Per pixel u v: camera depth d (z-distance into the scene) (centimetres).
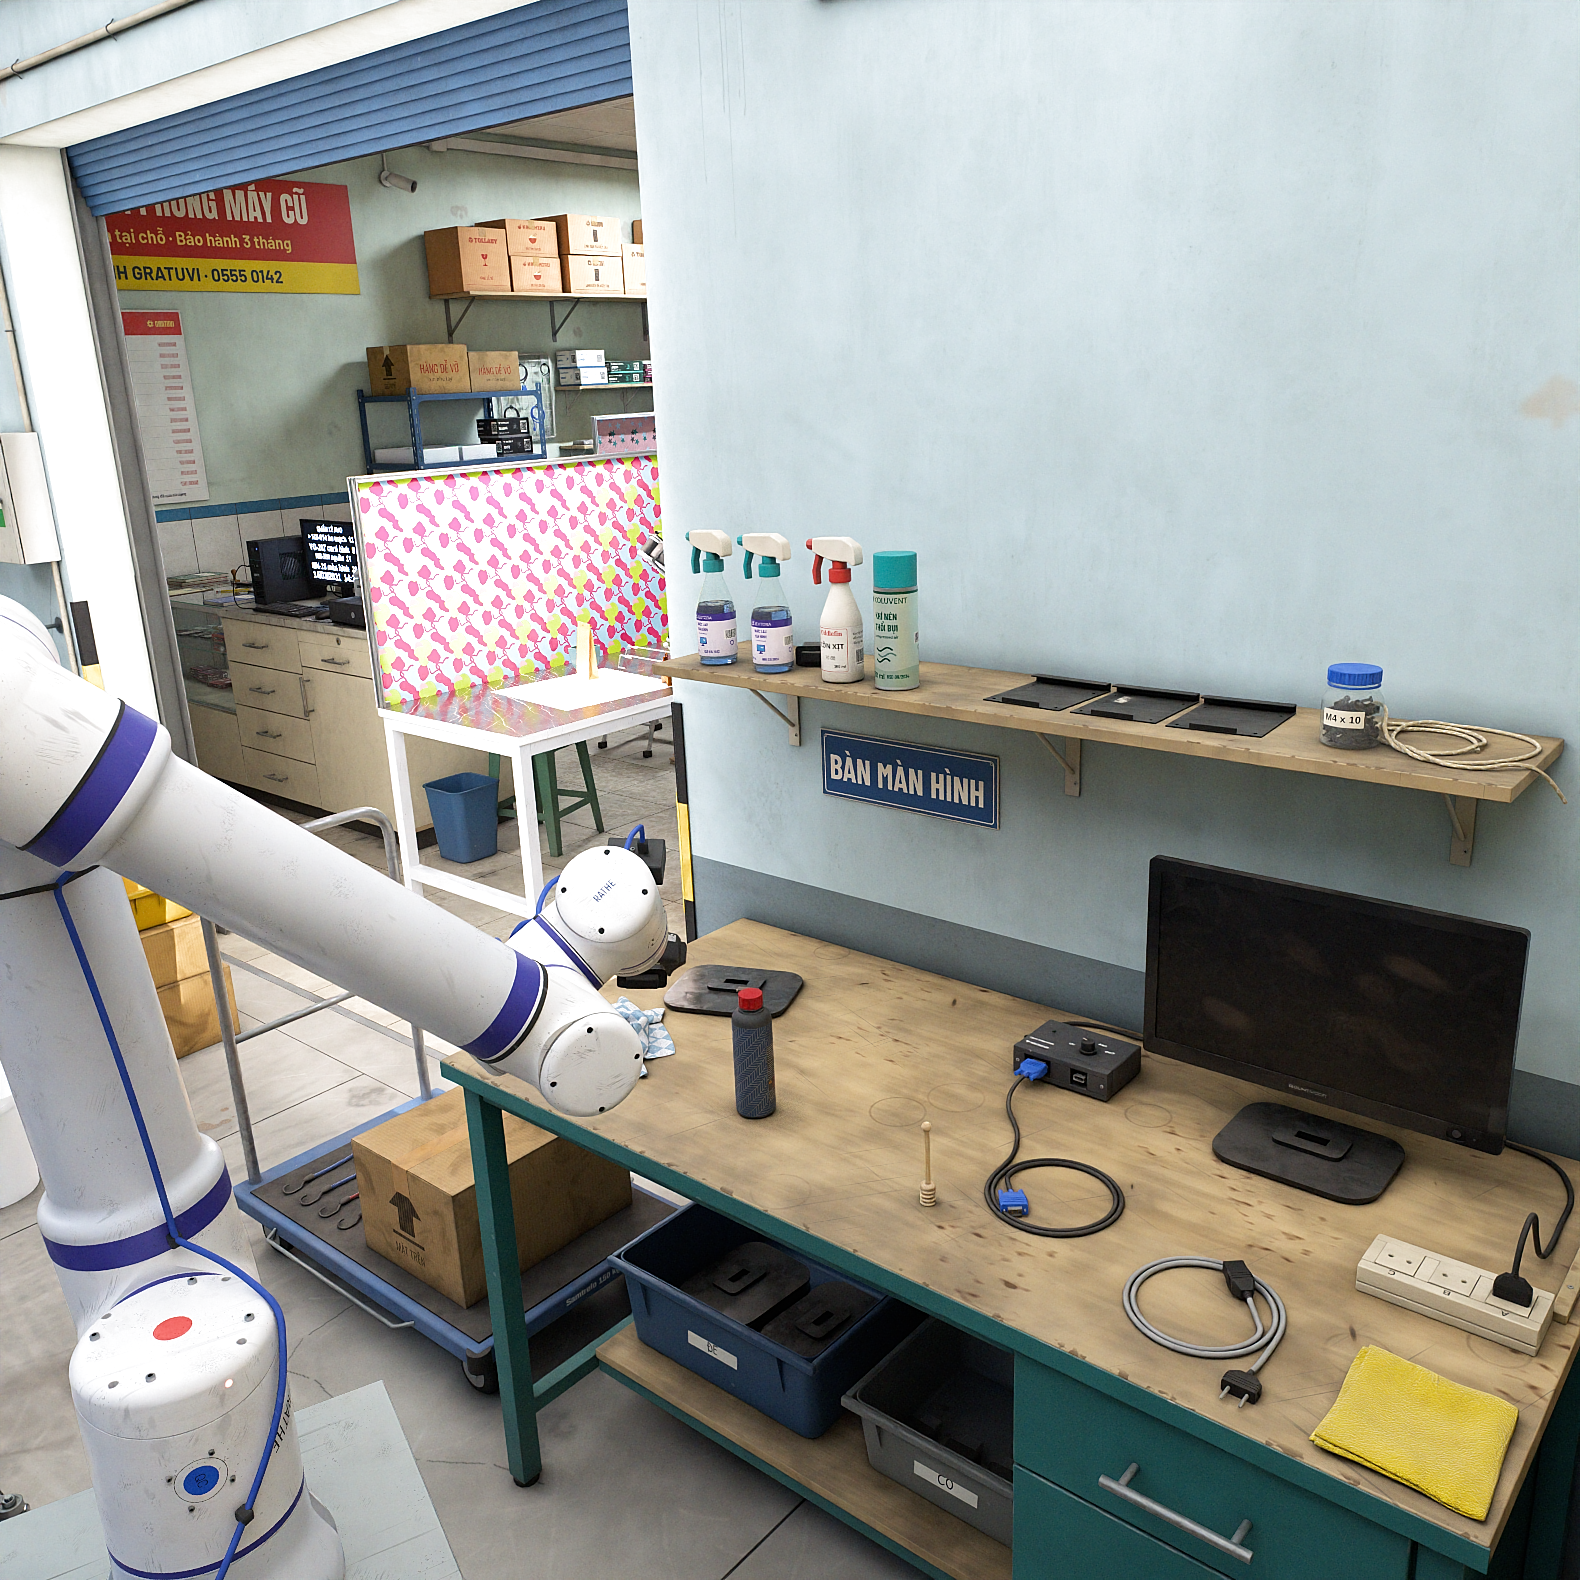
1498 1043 156.0
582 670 488.9
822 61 205.0
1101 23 177.0
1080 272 187.1
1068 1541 151.6
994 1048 207.3
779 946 247.4
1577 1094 171.5
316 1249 271.4
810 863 247.2
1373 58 158.0
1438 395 162.2
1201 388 180.3
